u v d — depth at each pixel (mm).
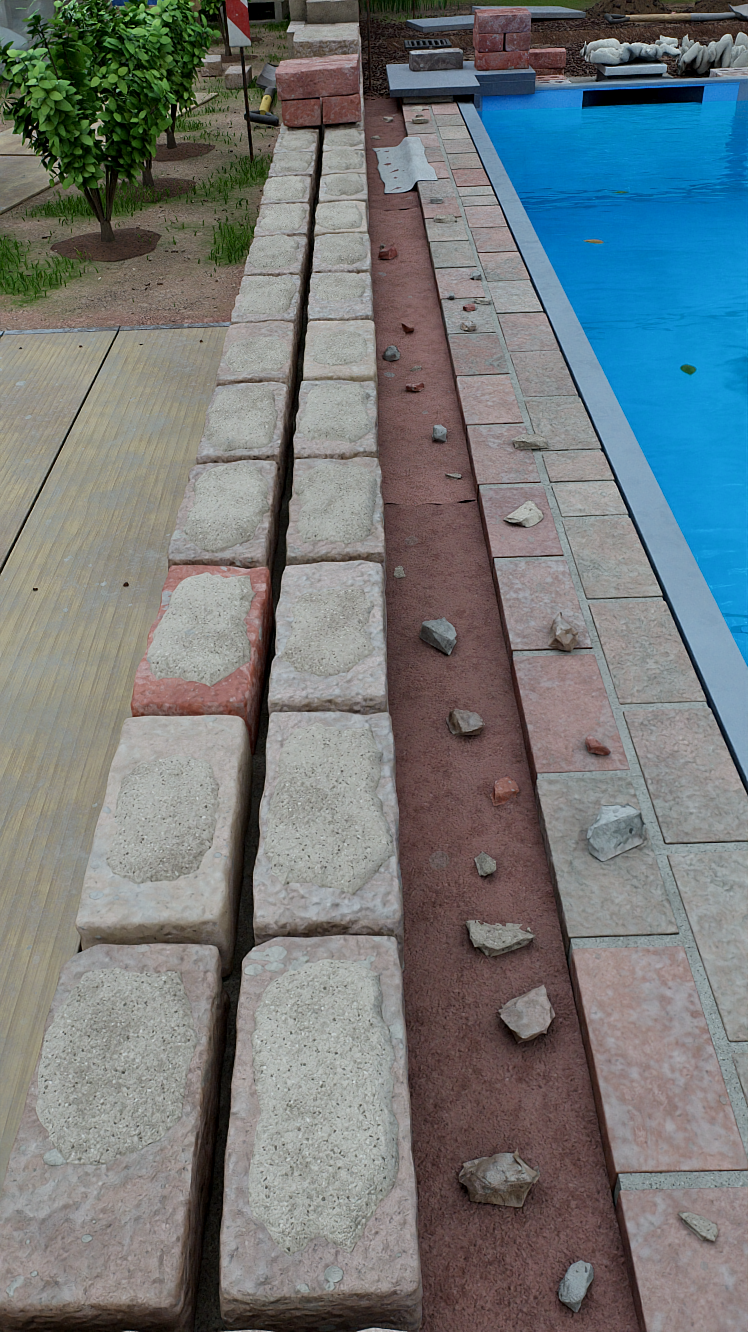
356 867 734
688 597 1354
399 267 2580
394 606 1408
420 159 3327
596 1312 725
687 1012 877
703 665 1242
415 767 1164
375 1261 534
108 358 2222
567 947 953
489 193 2982
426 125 3758
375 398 1388
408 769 1160
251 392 1394
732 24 5886
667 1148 786
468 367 1986
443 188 3046
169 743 855
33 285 2578
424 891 1026
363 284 1740
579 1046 883
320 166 2719
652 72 4395
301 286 1813
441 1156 813
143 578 1532
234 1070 622
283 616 991
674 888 984
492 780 1143
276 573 1179
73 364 2201
